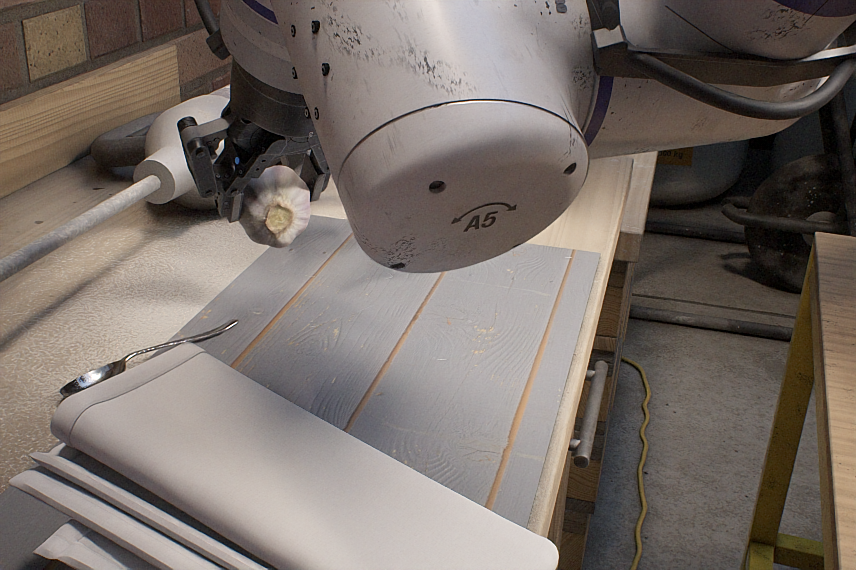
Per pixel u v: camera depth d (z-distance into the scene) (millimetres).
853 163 2163
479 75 351
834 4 375
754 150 3727
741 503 1743
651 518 1698
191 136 587
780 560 1444
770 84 421
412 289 763
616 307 1314
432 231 375
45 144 973
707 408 2031
